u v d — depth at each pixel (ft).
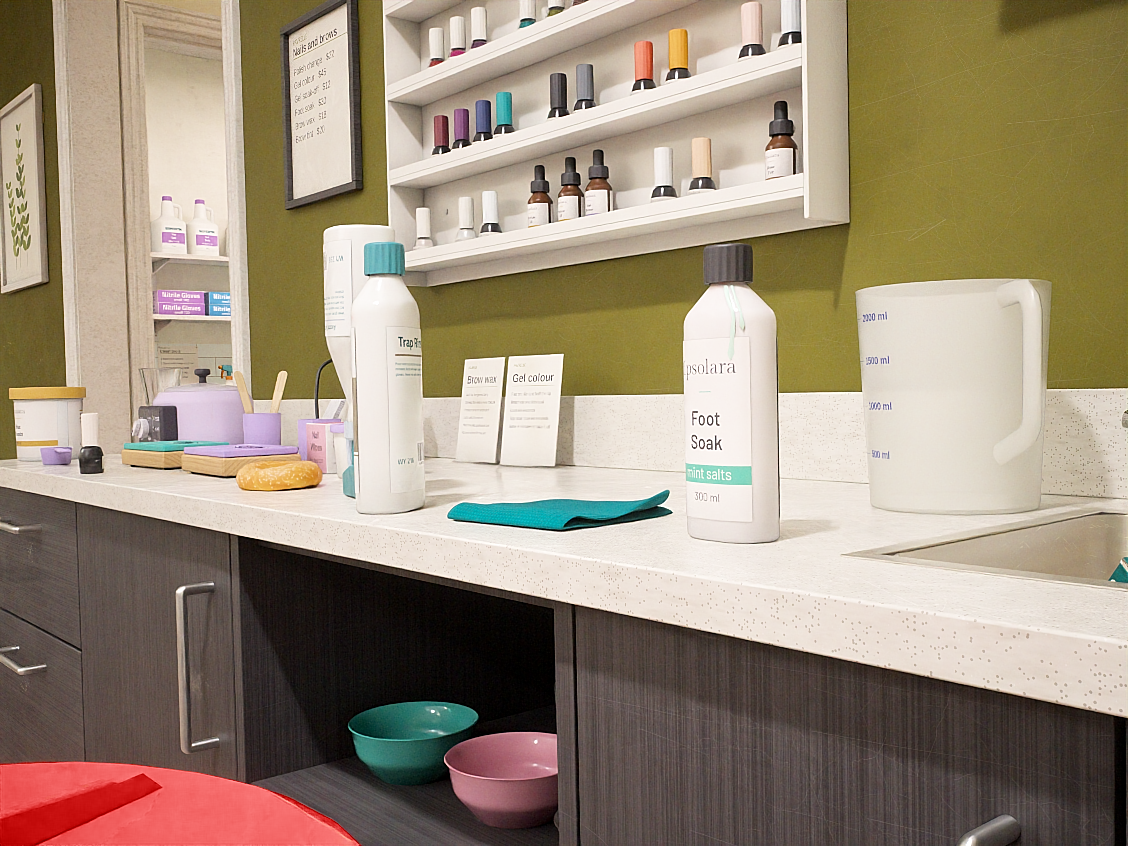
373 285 3.034
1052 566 2.535
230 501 3.472
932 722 1.675
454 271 5.399
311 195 6.420
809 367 3.841
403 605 3.965
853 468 3.633
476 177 5.232
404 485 3.025
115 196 10.110
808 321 3.836
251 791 1.507
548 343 4.915
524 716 4.259
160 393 6.066
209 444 5.144
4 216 11.552
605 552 2.229
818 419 3.732
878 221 3.609
